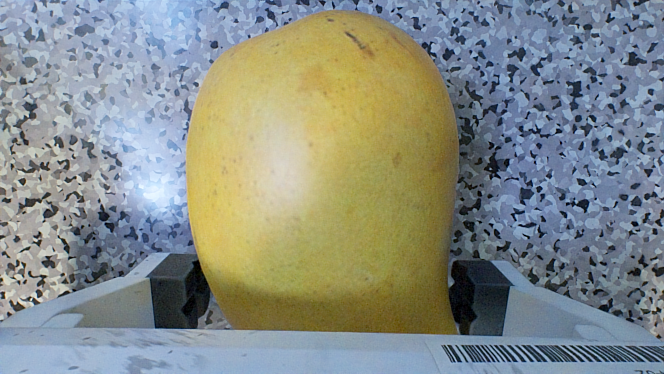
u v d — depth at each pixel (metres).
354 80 0.071
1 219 0.133
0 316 0.134
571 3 0.130
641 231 0.133
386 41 0.076
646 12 0.130
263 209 0.072
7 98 0.131
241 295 0.080
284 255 0.073
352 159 0.070
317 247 0.072
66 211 0.133
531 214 0.132
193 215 0.084
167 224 0.133
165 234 0.133
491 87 0.131
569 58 0.131
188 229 0.133
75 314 0.072
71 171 0.132
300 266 0.073
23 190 0.132
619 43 0.130
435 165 0.079
